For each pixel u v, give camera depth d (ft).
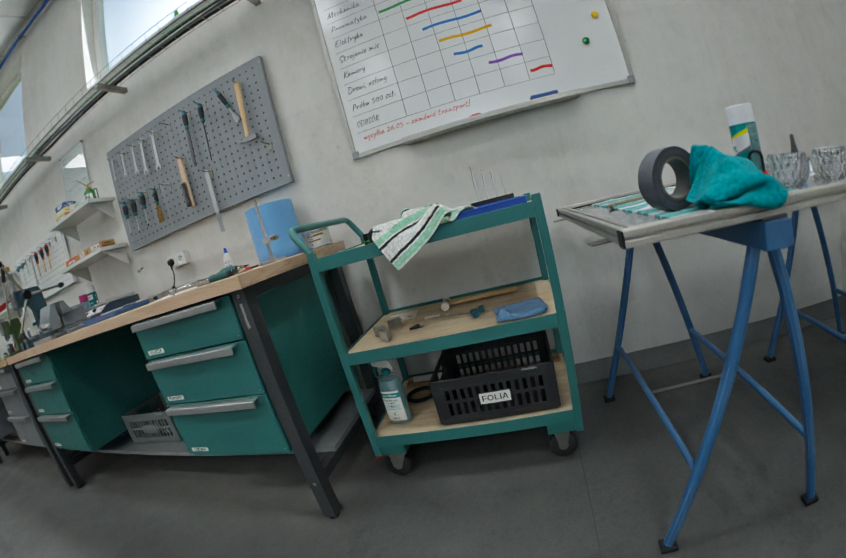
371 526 3.813
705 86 4.111
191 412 3.933
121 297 6.222
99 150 6.340
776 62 3.714
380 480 4.595
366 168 5.373
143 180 6.073
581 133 4.664
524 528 3.255
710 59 3.990
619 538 2.775
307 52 5.096
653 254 4.841
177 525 4.352
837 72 2.985
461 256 5.415
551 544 2.974
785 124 3.922
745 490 2.628
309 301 4.935
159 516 4.603
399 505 4.052
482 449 4.681
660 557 2.429
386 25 4.753
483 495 3.865
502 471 4.160
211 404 3.880
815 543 1.702
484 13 4.465
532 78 4.577
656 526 2.734
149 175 6.018
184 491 5.200
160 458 6.508
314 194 5.631
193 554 3.749
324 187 5.571
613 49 4.248
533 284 4.960
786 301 1.861
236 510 4.534
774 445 2.912
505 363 5.190
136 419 5.611
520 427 3.913
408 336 4.280
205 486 5.256
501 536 3.242
